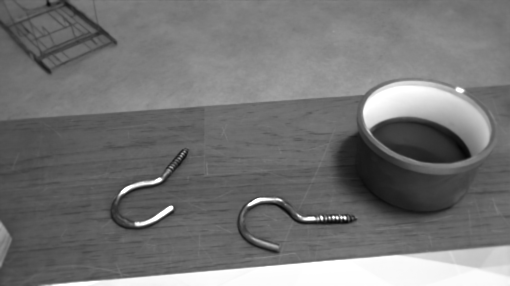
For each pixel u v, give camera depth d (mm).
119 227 315
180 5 2401
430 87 345
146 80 1949
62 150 369
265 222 315
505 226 309
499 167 346
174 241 306
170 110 401
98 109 1822
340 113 393
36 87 1932
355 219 311
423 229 309
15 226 318
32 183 345
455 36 2135
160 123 389
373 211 320
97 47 2137
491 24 2202
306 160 355
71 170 354
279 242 304
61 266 295
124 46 2138
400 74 1939
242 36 2176
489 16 2254
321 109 397
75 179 347
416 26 2204
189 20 2291
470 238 303
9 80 1971
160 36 2192
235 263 294
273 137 374
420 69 1961
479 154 288
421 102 353
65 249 304
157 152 365
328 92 1865
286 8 2354
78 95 1887
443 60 2003
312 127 382
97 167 355
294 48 2095
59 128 388
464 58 2010
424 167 284
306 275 284
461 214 316
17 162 361
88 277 289
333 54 2054
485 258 289
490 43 2088
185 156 361
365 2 2379
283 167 351
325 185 337
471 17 2251
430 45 2087
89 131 384
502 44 2080
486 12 2281
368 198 328
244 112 397
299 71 1970
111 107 1829
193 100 1848
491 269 284
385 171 305
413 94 350
